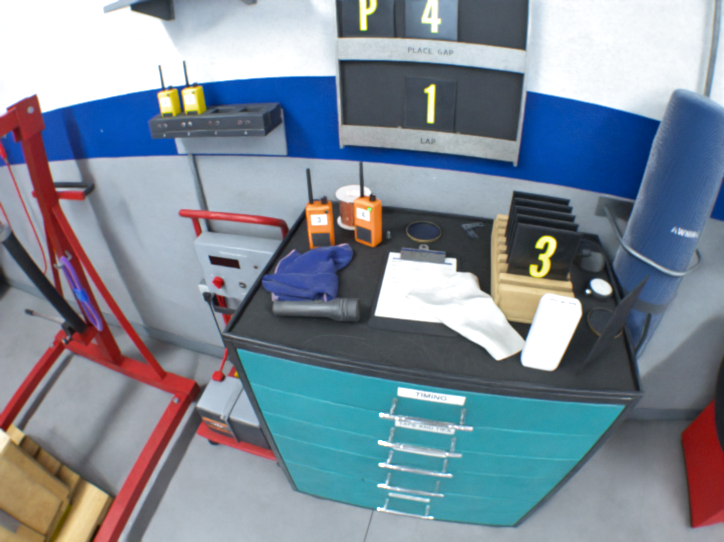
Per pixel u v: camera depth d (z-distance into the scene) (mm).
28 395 1522
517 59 792
